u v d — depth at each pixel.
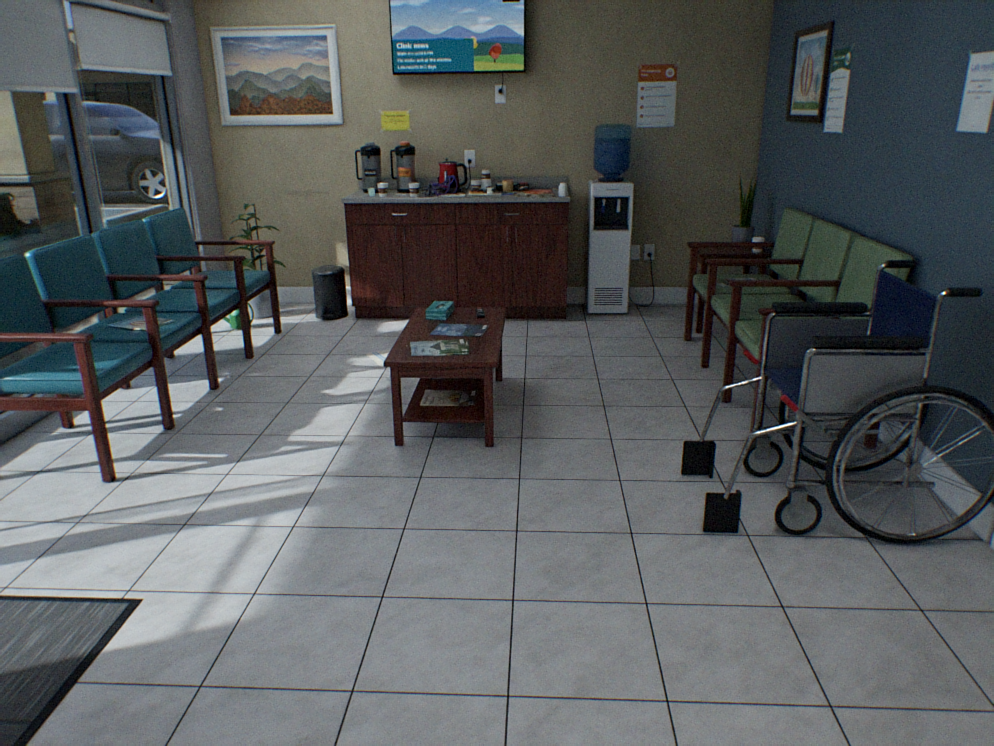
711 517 2.836
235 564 2.702
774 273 4.980
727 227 5.913
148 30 5.007
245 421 3.937
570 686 2.115
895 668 2.166
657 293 6.101
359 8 5.547
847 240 3.831
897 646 2.253
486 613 2.424
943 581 2.554
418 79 5.684
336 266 5.791
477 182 5.578
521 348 5.061
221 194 6.052
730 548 2.759
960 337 2.975
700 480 3.259
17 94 6.679
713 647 2.259
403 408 4.080
